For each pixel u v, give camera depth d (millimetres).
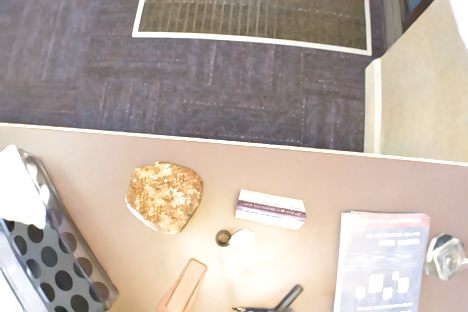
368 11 1549
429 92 925
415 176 577
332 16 1549
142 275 570
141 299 565
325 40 1536
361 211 573
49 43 1577
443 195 572
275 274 566
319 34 1539
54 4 1603
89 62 1557
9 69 1570
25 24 1597
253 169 585
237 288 564
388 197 575
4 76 1567
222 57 1541
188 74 1536
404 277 530
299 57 1534
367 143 1441
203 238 575
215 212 579
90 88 1542
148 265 572
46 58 1568
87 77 1549
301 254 568
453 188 573
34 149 598
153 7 1574
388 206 573
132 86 1537
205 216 579
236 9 1562
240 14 1558
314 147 1489
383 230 541
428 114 929
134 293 566
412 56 1048
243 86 1525
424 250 537
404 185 576
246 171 585
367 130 1454
